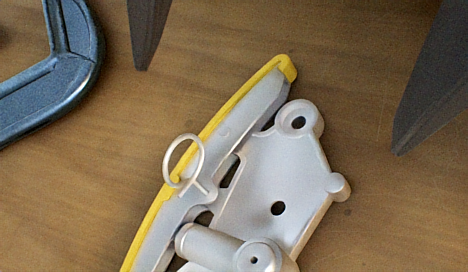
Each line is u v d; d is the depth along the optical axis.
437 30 0.133
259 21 0.235
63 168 0.237
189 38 0.245
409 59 0.200
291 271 0.170
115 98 0.245
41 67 0.251
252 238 0.182
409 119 0.131
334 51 0.214
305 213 0.178
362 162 0.189
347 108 0.200
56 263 0.216
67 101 0.240
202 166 0.200
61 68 0.248
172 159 0.218
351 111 0.199
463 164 0.176
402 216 0.175
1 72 0.282
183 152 0.218
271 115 0.205
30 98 0.249
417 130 0.127
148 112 0.234
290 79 0.210
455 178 0.175
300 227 0.176
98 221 0.217
